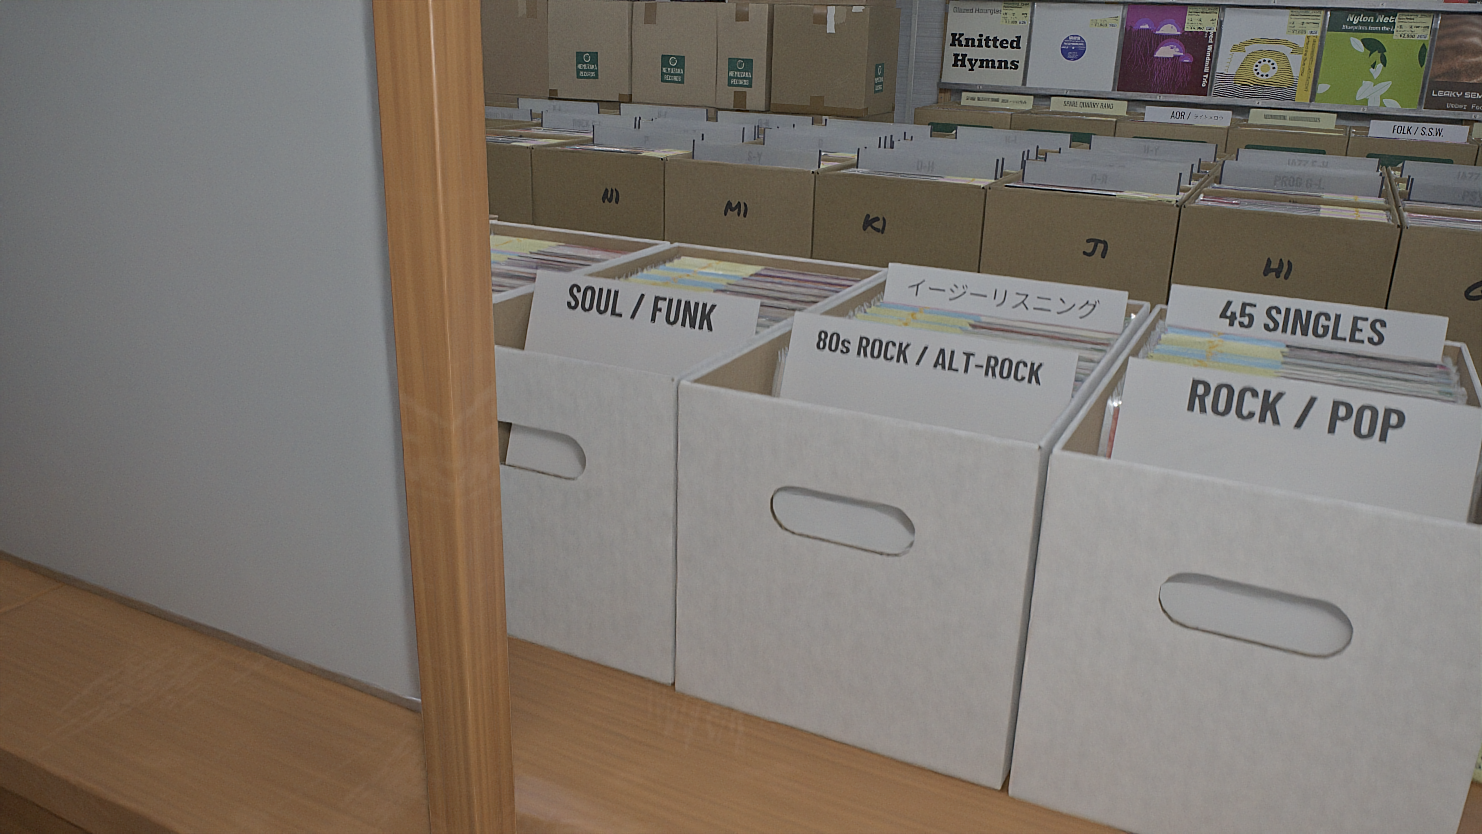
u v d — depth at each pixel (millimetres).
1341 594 516
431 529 501
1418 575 499
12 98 665
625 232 2537
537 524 731
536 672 731
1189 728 566
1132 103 4281
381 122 452
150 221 646
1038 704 600
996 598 597
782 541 648
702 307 791
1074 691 589
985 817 608
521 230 1113
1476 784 642
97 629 764
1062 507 565
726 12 3885
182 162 617
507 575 755
